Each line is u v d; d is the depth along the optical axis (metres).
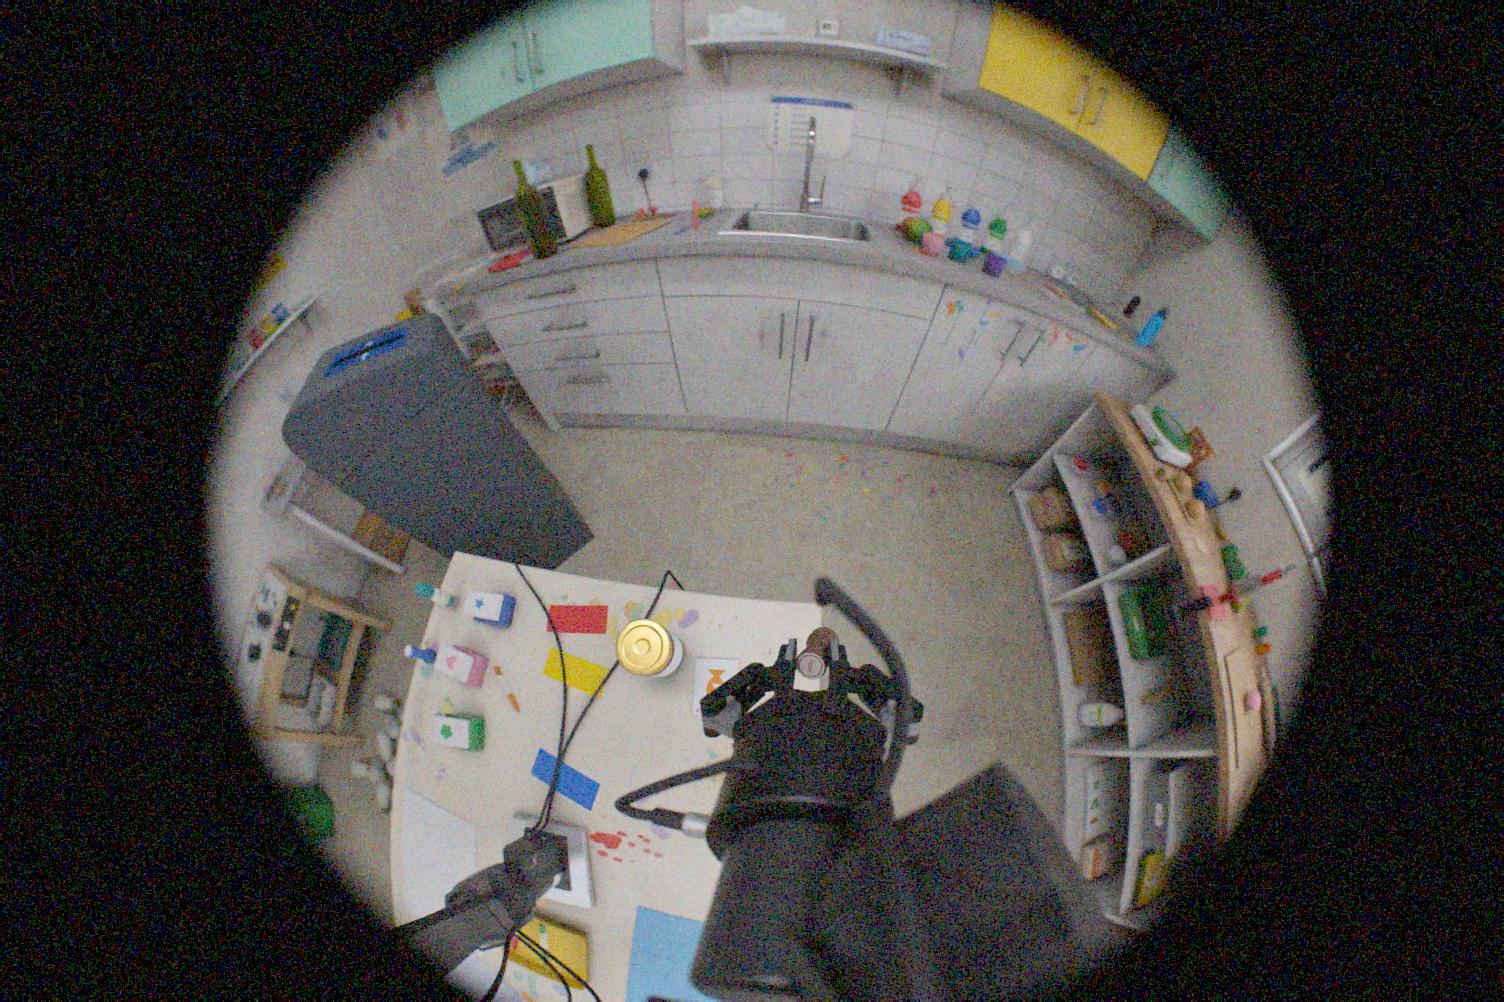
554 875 0.240
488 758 0.345
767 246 0.699
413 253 0.879
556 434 1.491
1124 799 0.578
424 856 0.215
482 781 0.322
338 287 0.573
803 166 0.818
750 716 0.156
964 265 0.737
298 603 0.466
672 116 0.648
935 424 1.251
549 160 0.716
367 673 0.783
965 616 1.083
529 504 0.861
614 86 0.514
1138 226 0.581
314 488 0.701
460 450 0.590
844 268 0.762
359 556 0.976
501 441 0.672
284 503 0.431
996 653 1.007
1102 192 0.555
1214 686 0.301
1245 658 0.286
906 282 0.768
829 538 1.238
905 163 0.748
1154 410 0.635
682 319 0.946
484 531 0.773
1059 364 0.867
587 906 0.238
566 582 0.511
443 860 0.224
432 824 0.255
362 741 0.615
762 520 1.269
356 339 0.396
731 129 0.704
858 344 0.982
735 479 1.364
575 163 0.753
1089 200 0.610
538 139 0.626
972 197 0.793
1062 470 1.019
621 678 0.439
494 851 0.264
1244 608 0.361
